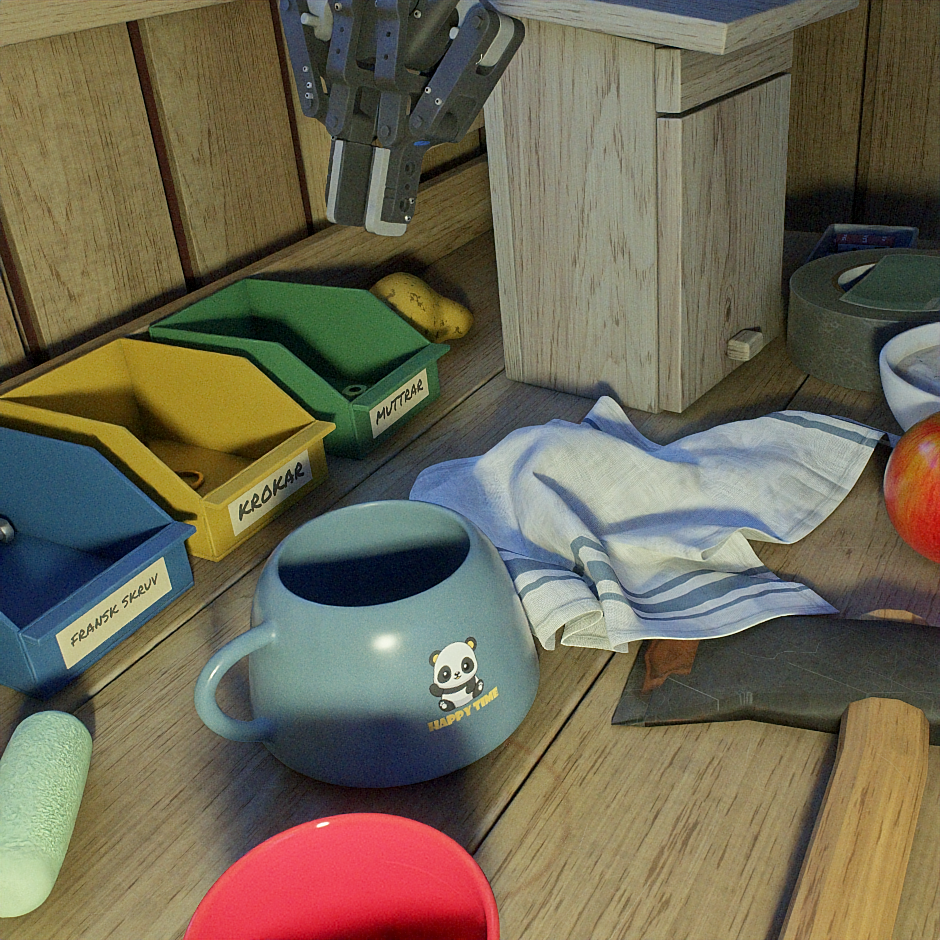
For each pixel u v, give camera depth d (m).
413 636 0.398
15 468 0.593
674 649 0.469
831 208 1.517
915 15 1.352
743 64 0.632
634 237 0.641
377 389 0.667
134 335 0.715
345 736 0.406
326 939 0.319
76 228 0.769
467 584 0.413
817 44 1.427
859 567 0.522
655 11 0.553
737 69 0.628
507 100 0.656
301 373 0.659
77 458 0.558
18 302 0.758
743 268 0.700
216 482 0.657
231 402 0.665
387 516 0.476
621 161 0.624
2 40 0.619
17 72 0.706
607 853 0.383
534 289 0.707
